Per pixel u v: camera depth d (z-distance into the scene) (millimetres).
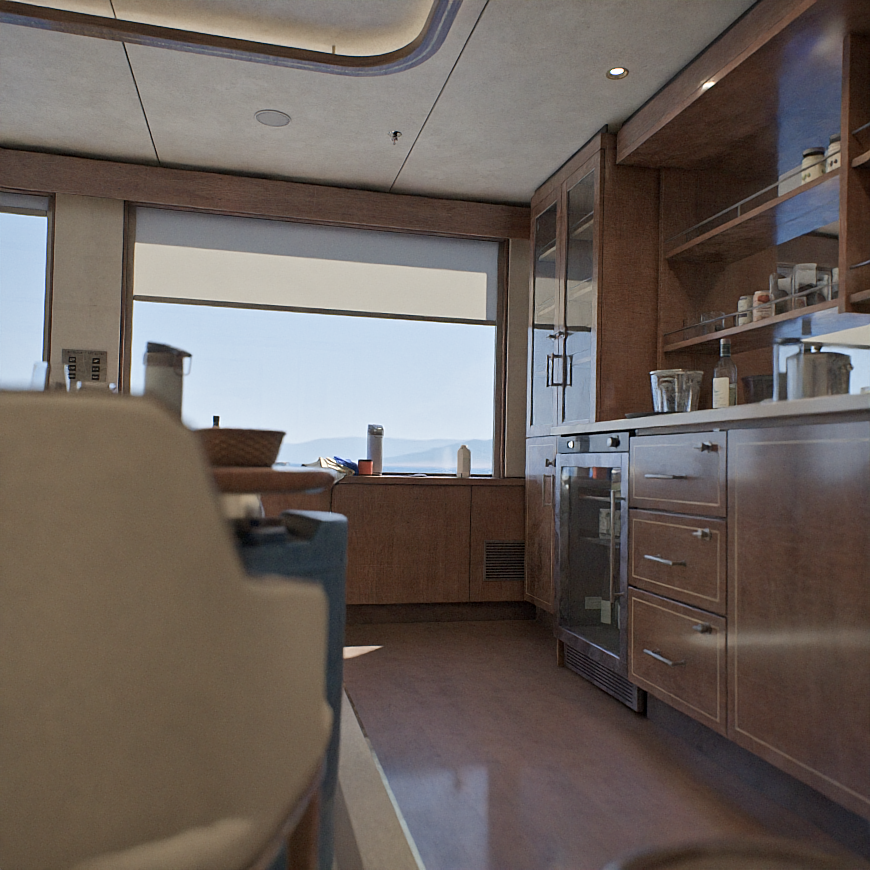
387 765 1954
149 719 588
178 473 593
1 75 2856
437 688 2630
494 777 1895
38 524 558
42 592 560
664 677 2171
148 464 578
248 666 668
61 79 2866
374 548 3645
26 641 560
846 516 1538
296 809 835
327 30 2488
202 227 3772
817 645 1605
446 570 3725
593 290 3113
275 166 3624
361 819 1659
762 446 1789
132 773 582
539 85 2806
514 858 1512
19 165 3447
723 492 1928
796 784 1750
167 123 3201
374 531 3647
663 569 2191
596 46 2546
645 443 2310
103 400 568
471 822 1657
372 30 2481
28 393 559
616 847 1568
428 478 3706
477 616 3785
